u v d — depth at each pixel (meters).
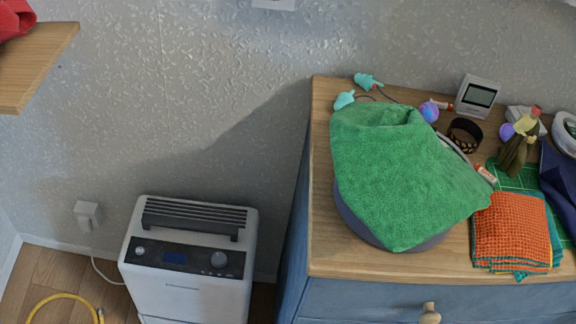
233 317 1.003
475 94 0.675
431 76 0.744
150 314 1.062
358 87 0.741
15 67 0.629
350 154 0.446
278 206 1.081
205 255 0.899
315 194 0.574
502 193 0.547
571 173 0.617
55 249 1.411
